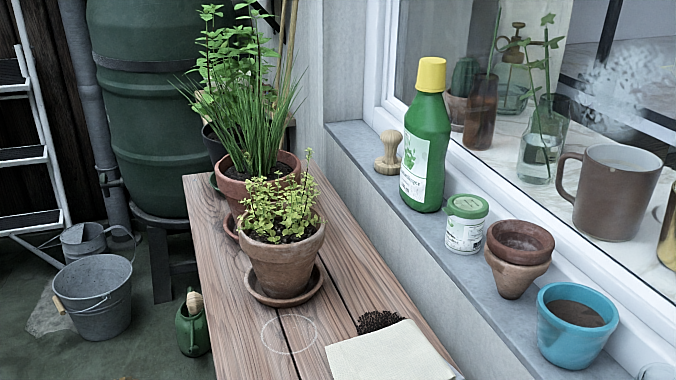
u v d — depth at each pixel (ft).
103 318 5.508
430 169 2.343
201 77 5.087
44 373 5.298
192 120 5.211
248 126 2.421
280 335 2.087
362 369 1.881
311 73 3.562
